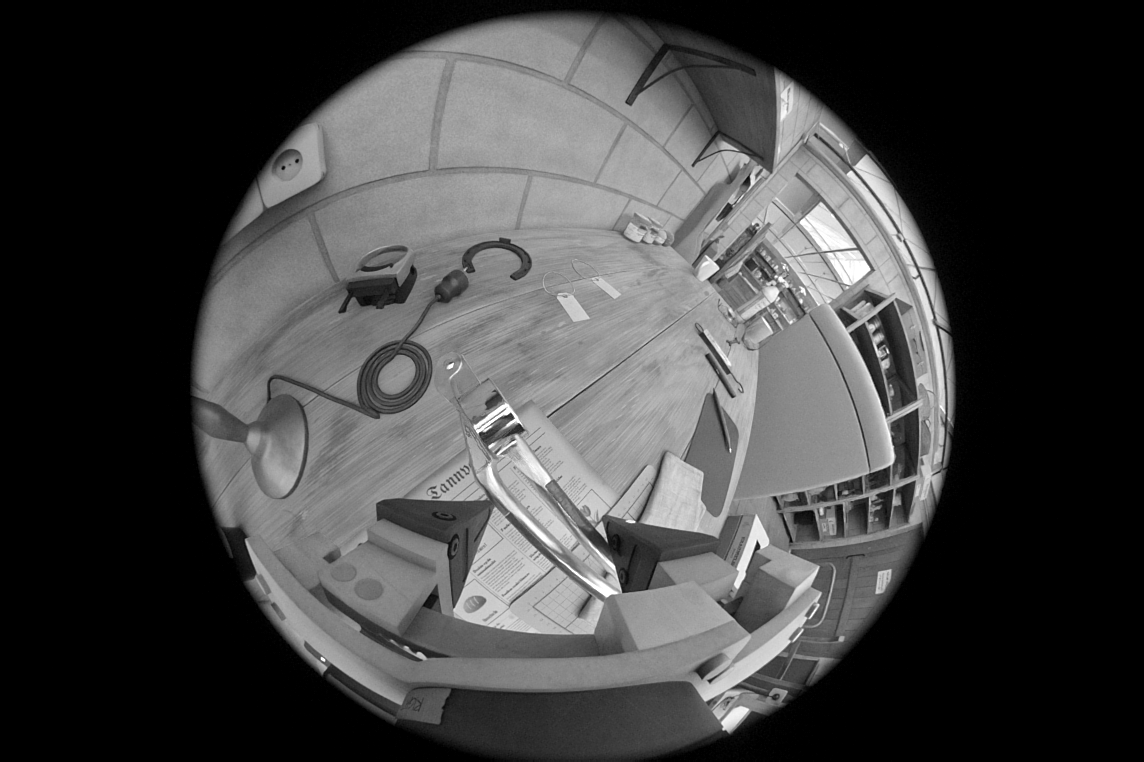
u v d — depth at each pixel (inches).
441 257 10.72
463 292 10.18
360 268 6.47
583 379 10.60
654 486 9.10
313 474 3.84
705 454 11.65
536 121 6.31
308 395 4.72
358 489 4.74
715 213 25.63
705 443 12.06
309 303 5.66
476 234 13.11
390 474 5.61
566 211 16.49
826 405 18.86
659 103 6.04
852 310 25.60
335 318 6.42
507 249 13.14
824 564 17.60
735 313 27.40
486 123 5.11
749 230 102.29
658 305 17.29
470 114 4.04
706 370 15.91
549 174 11.45
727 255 149.20
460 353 8.72
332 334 6.13
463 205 10.03
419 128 3.26
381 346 7.06
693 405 13.19
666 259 25.80
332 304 6.50
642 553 2.10
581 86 4.13
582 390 10.39
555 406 9.41
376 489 5.12
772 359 30.70
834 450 15.97
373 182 4.33
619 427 10.18
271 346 3.68
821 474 17.19
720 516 10.17
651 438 10.64
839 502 34.21
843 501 32.42
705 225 28.51
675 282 22.30
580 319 12.40
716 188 22.25
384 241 8.02
